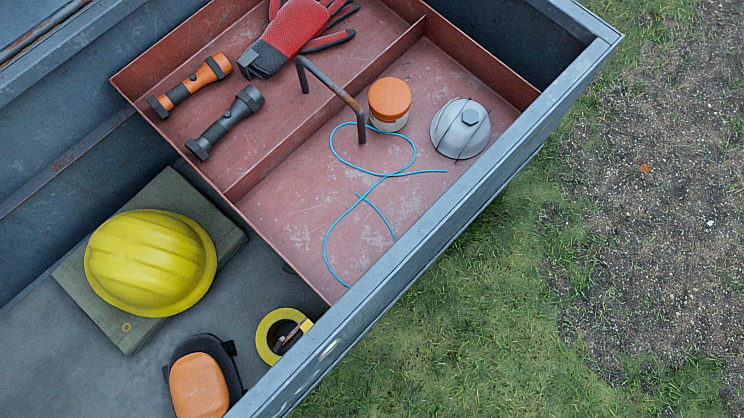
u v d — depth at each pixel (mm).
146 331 980
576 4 719
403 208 837
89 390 990
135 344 973
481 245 1175
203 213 1056
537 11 784
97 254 900
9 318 1036
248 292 1049
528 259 1163
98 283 993
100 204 1054
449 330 1113
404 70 923
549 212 1201
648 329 1111
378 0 973
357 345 1104
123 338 975
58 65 723
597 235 1183
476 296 1137
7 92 693
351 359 1092
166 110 875
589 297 1136
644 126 1272
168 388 990
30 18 696
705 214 1197
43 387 992
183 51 910
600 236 1182
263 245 1082
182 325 1029
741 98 1296
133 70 852
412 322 1120
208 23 908
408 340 1101
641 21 1375
